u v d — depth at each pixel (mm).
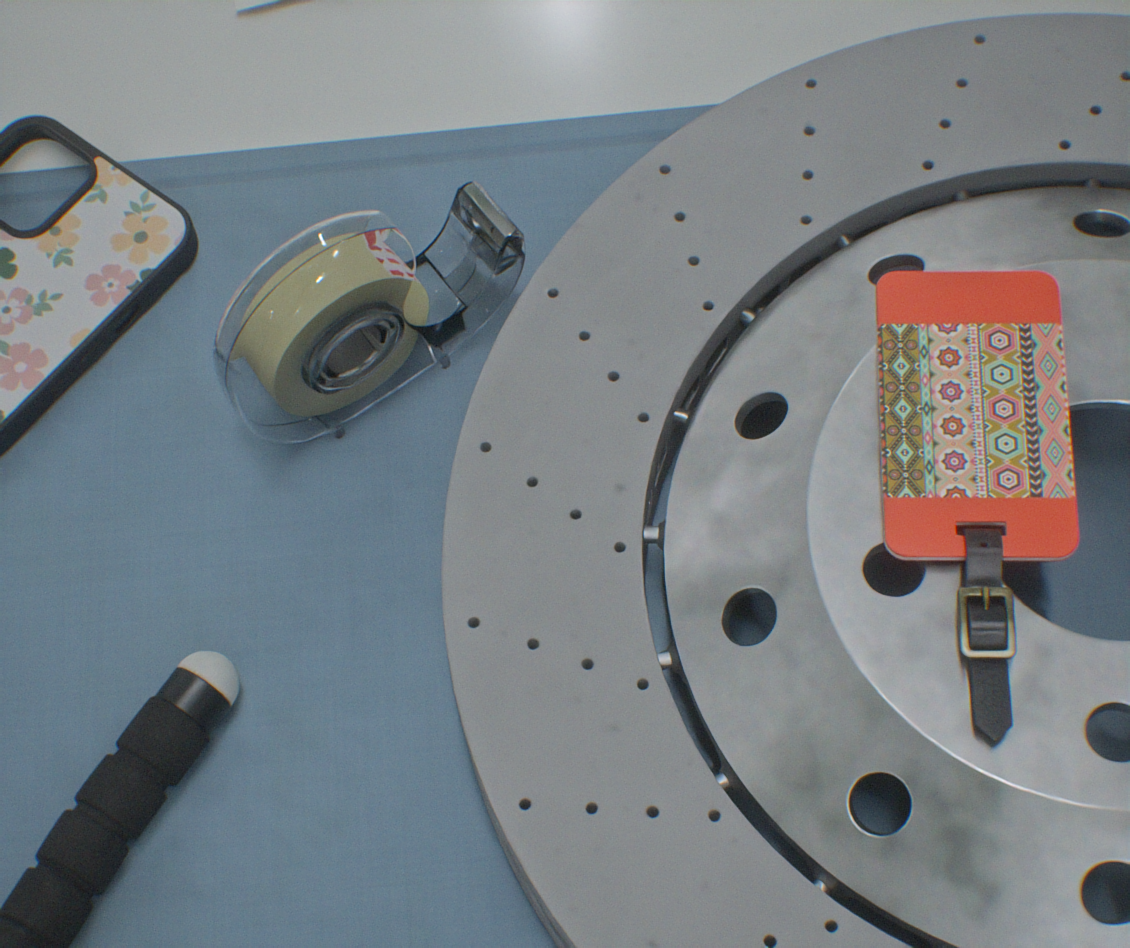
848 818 572
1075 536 578
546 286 652
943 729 566
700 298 646
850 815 572
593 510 618
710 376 663
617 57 733
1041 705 567
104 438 682
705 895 568
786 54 729
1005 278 613
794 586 590
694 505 617
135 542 665
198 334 696
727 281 648
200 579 658
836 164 664
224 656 631
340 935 607
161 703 619
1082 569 640
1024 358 602
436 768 627
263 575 657
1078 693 568
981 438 592
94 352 688
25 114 740
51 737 639
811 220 656
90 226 703
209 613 653
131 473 676
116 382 690
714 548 607
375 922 608
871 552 592
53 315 689
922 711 568
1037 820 557
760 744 584
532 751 588
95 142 733
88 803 608
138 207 705
